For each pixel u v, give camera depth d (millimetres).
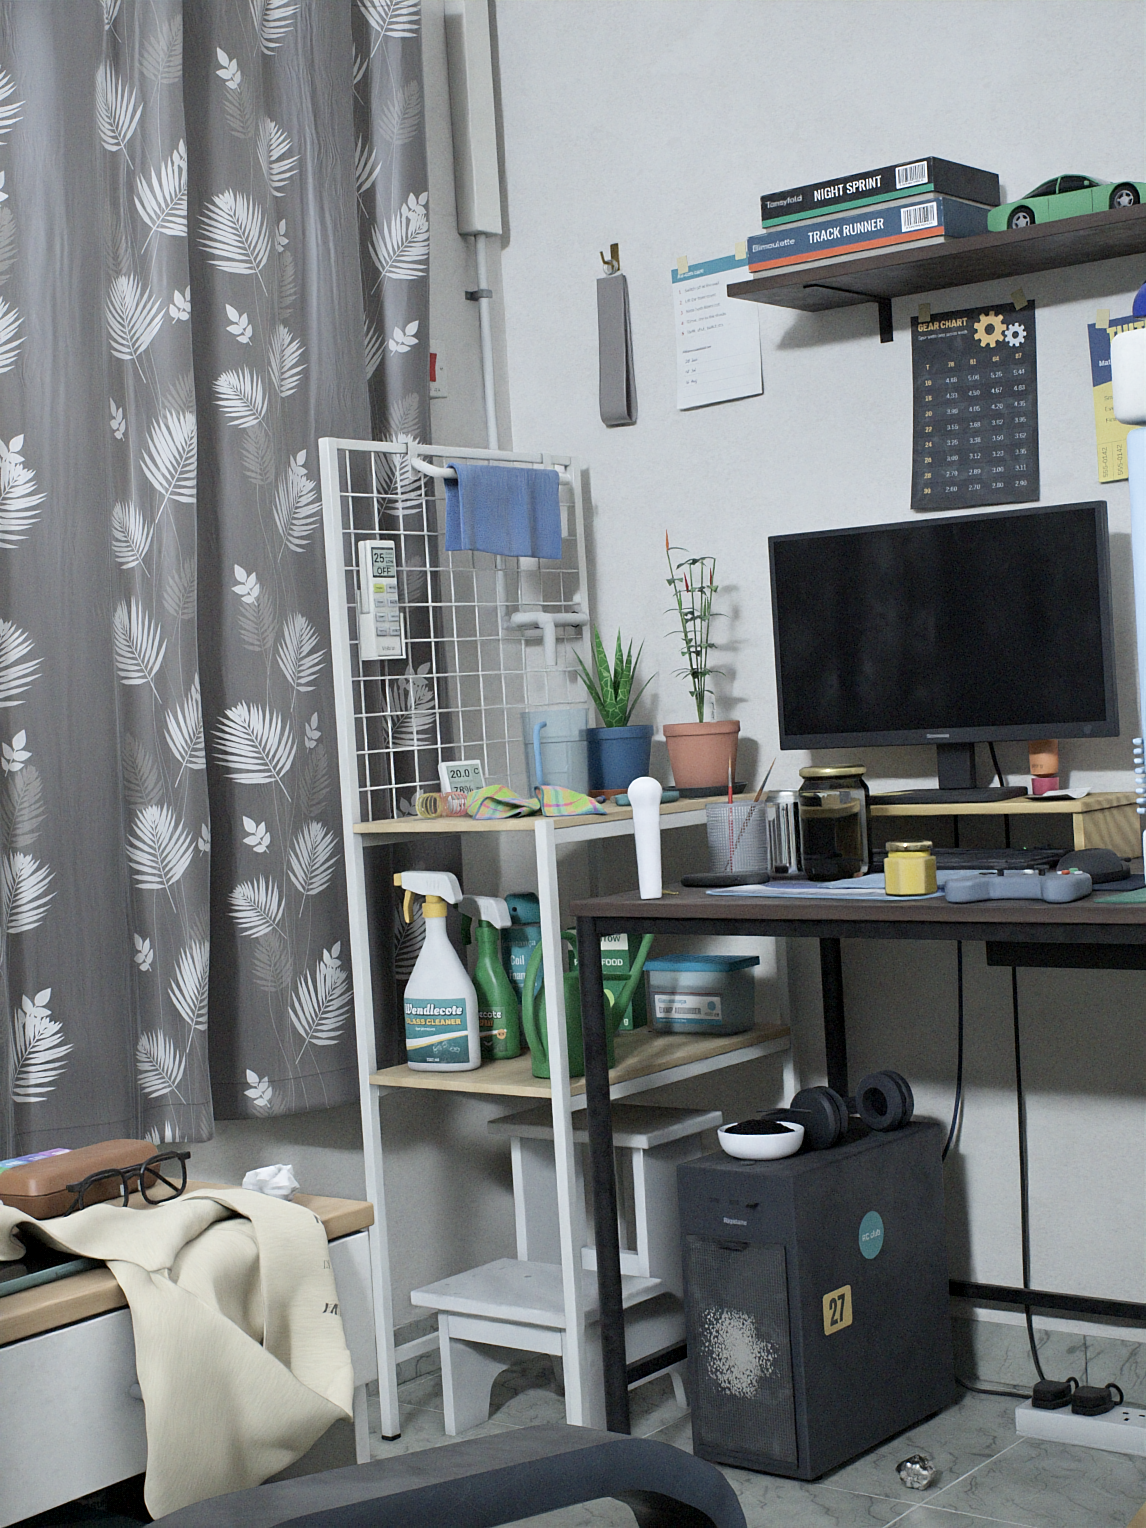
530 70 3549
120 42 2890
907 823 3215
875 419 3207
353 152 3169
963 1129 3189
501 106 3589
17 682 2777
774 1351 2809
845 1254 2868
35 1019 2785
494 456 3319
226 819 3035
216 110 2996
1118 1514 2654
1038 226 2798
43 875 2782
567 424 3546
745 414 3341
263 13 3096
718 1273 2856
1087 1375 3091
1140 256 2950
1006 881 2495
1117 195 2788
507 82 3579
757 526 3340
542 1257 3247
